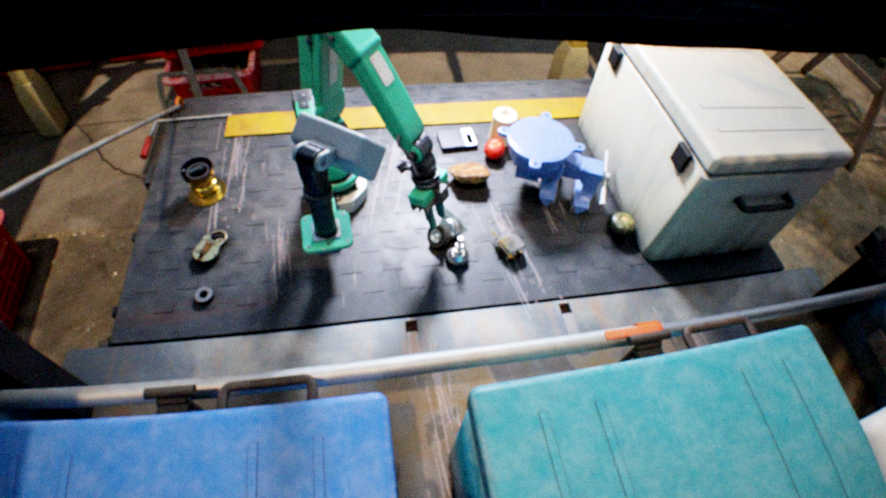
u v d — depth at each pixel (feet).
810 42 1.253
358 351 3.384
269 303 3.568
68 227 6.717
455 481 2.722
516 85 5.639
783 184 3.380
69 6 0.814
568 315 3.673
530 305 3.705
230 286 3.632
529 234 4.138
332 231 1.931
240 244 3.876
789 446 1.900
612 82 4.281
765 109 3.427
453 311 3.668
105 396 2.081
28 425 1.741
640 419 1.959
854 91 10.746
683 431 1.933
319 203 1.750
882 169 8.930
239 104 5.043
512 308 3.678
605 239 4.159
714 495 1.774
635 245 4.140
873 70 11.639
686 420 1.963
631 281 3.905
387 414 1.937
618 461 1.844
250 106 4.997
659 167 3.701
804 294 3.929
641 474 1.820
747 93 3.537
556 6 1.002
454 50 10.159
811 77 10.874
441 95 5.325
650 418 1.963
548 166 3.965
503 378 3.332
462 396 3.236
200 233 3.915
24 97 7.115
